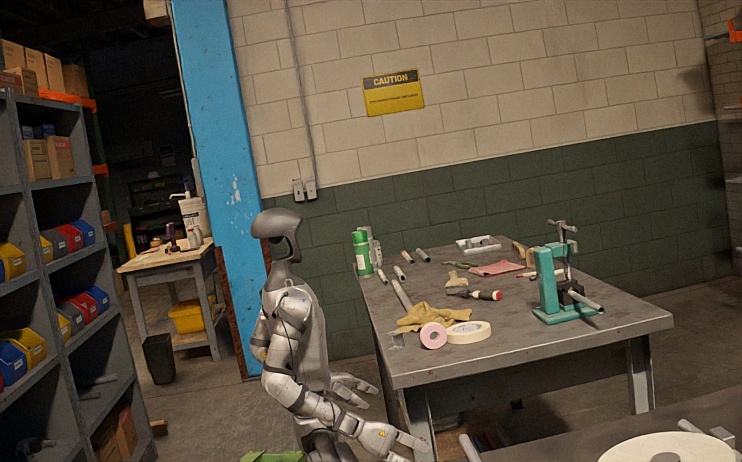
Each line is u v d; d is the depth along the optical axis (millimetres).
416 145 4907
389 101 4863
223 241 4751
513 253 3055
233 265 4771
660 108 5012
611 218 5058
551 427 3270
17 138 2627
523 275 2564
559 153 4985
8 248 2579
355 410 3979
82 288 3531
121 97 15249
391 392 3560
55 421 2720
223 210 4732
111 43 15146
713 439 907
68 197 3550
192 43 4615
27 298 2668
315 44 4794
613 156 5017
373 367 4711
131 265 5329
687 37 4979
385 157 4899
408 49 4842
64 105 3254
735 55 4609
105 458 3139
